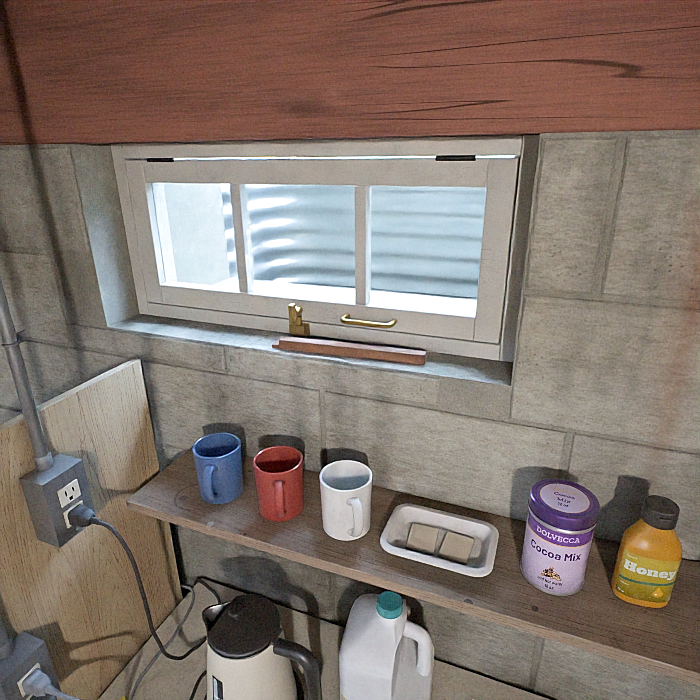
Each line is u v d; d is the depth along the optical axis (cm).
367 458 91.5
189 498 90.0
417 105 67.7
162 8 76.4
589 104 60.5
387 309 90.4
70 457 79.8
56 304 108.5
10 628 76.9
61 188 96.6
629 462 73.9
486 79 63.6
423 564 75.1
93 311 105.9
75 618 88.2
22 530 76.6
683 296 64.0
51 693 73.4
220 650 79.5
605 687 89.4
